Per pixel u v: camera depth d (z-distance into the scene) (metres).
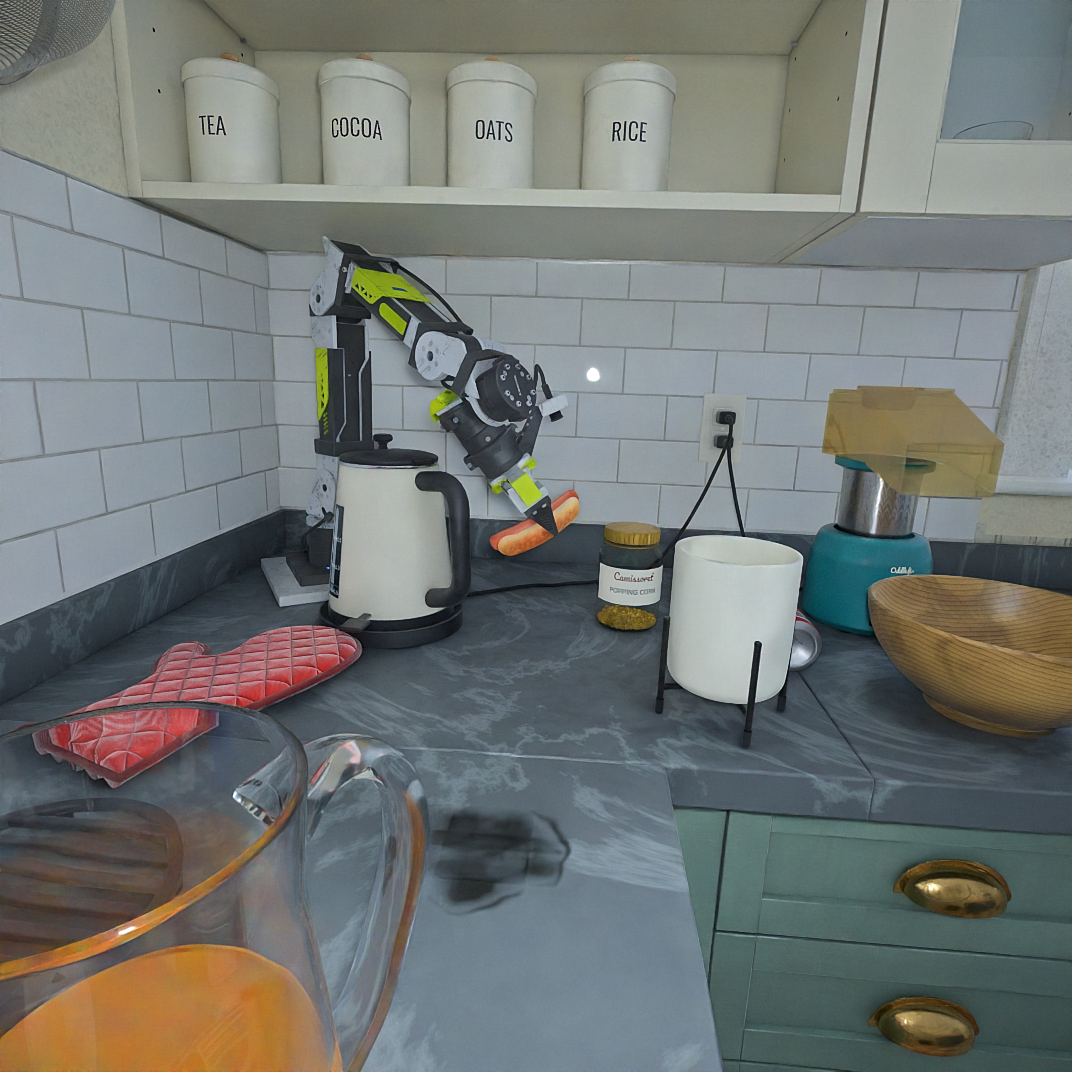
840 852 0.606
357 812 0.477
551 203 0.735
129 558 0.789
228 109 0.770
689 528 1.132
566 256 1.029
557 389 1.097
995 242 0.831
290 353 1.114
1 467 0.610
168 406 0.848
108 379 0.740
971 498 1.092
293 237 0.960
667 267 1.042
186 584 0.884
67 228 0.672
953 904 0.573
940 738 0.610
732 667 0.573
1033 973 0.613
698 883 0.615
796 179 0.878
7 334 0.609
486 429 0.763
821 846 0.606
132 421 0.782
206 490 0.943
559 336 1.077
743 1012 0.645
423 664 0.726
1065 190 0.698
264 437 1.104
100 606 0.727
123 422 0.767
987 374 1.046
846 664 0.767
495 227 0.849
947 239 0.824
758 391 1.076
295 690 0.626
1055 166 0.694
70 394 0.686
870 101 0.702
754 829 0.598
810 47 0.847
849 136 0.700
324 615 0.807
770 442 1.093
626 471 1.121
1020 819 0.540
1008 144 0.692
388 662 0.728
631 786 0.520
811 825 0.593
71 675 0.670
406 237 0.931
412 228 0.872
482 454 0.769
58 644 0.671
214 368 0.947
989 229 0.767
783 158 0.946
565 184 1.004
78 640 0.698
